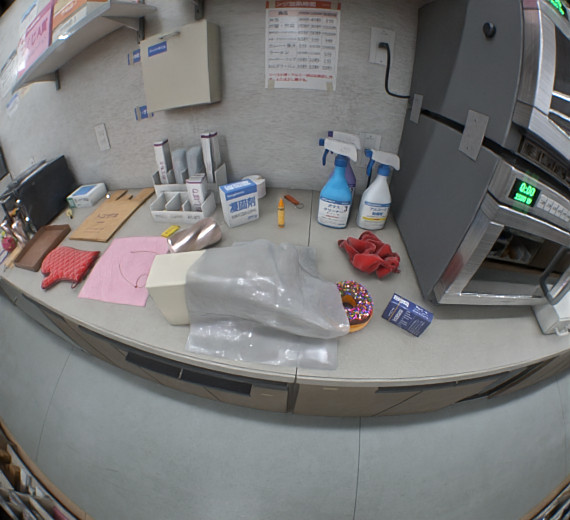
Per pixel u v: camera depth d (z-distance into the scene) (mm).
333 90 547
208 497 586
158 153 630
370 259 457
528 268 296
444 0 173
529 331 363
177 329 394
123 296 436
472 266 302
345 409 698
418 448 742
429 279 421
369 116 587
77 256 488
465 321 408
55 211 698
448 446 713
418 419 855
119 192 803
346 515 540
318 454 776
